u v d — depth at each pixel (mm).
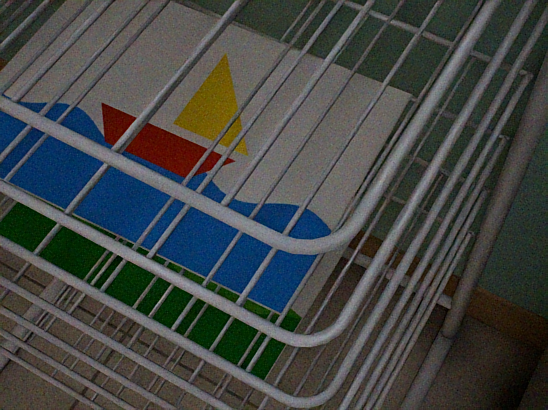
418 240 476
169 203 493
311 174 602
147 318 453
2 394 1094
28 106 637
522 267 992
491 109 525
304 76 650
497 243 980
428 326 1137
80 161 610
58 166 608
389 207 1043
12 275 1185
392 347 622
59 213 389
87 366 1113
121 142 307
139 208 588
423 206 787
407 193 997
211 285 744
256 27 898
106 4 345
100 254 761
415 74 823
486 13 337
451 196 954
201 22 681
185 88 645
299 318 726
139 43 670
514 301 1062
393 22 681
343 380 435
